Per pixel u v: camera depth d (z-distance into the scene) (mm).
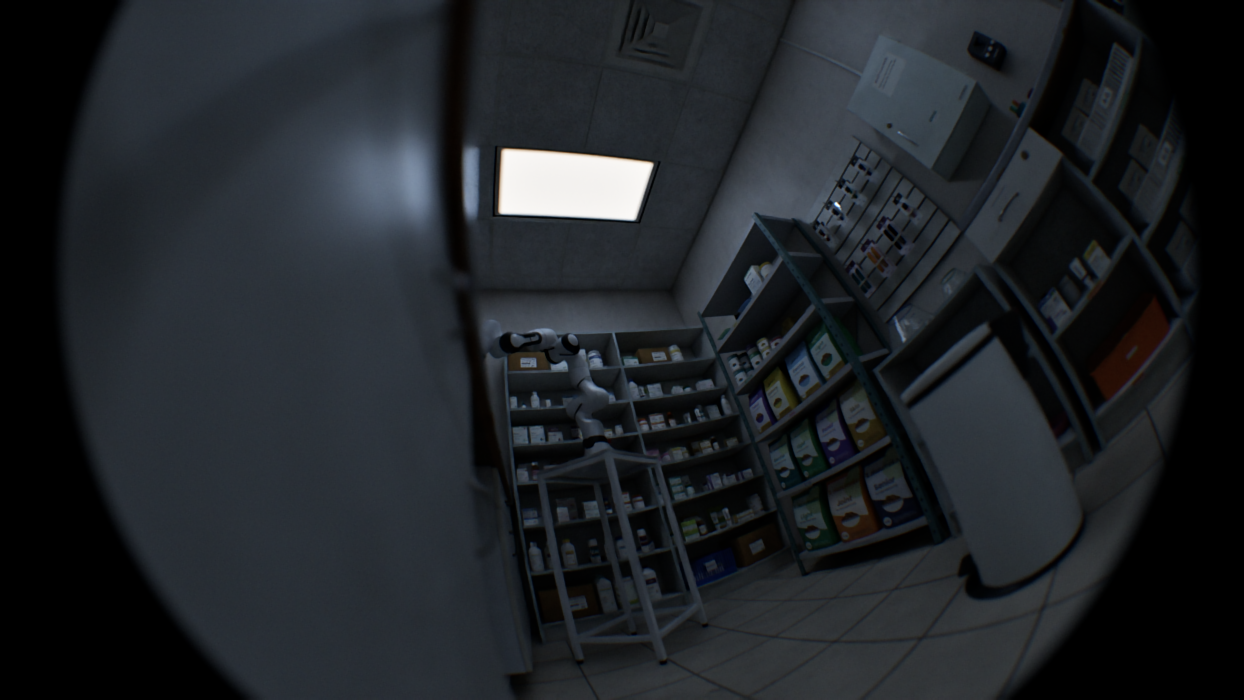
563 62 1840
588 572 1580
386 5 102
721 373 2645
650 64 1971
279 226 64
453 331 372
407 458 166
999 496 303
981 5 636
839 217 1554
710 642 766
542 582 1467
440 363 307
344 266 110
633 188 2644
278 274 64
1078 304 384
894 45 989
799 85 1854
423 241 248
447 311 362
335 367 97
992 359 439
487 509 910
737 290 2294
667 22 1798
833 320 1350
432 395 259
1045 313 497
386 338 159
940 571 455
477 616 220
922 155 977
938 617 273
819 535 1206
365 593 66
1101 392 253
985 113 790
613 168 2478
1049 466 239
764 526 1769
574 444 1989
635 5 1677
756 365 1852
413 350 213
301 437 65
